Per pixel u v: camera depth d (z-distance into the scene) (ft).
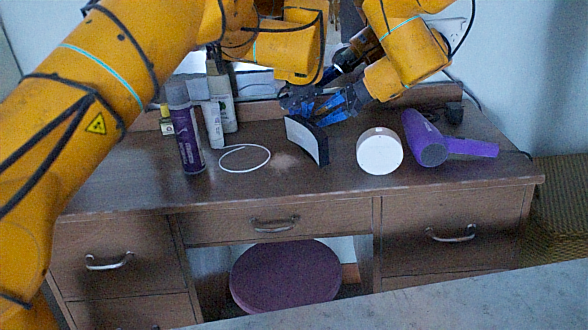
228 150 3.828
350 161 3.466
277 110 4.283
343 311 2.485
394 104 4.268
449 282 2.603
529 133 4.625
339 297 5.369
